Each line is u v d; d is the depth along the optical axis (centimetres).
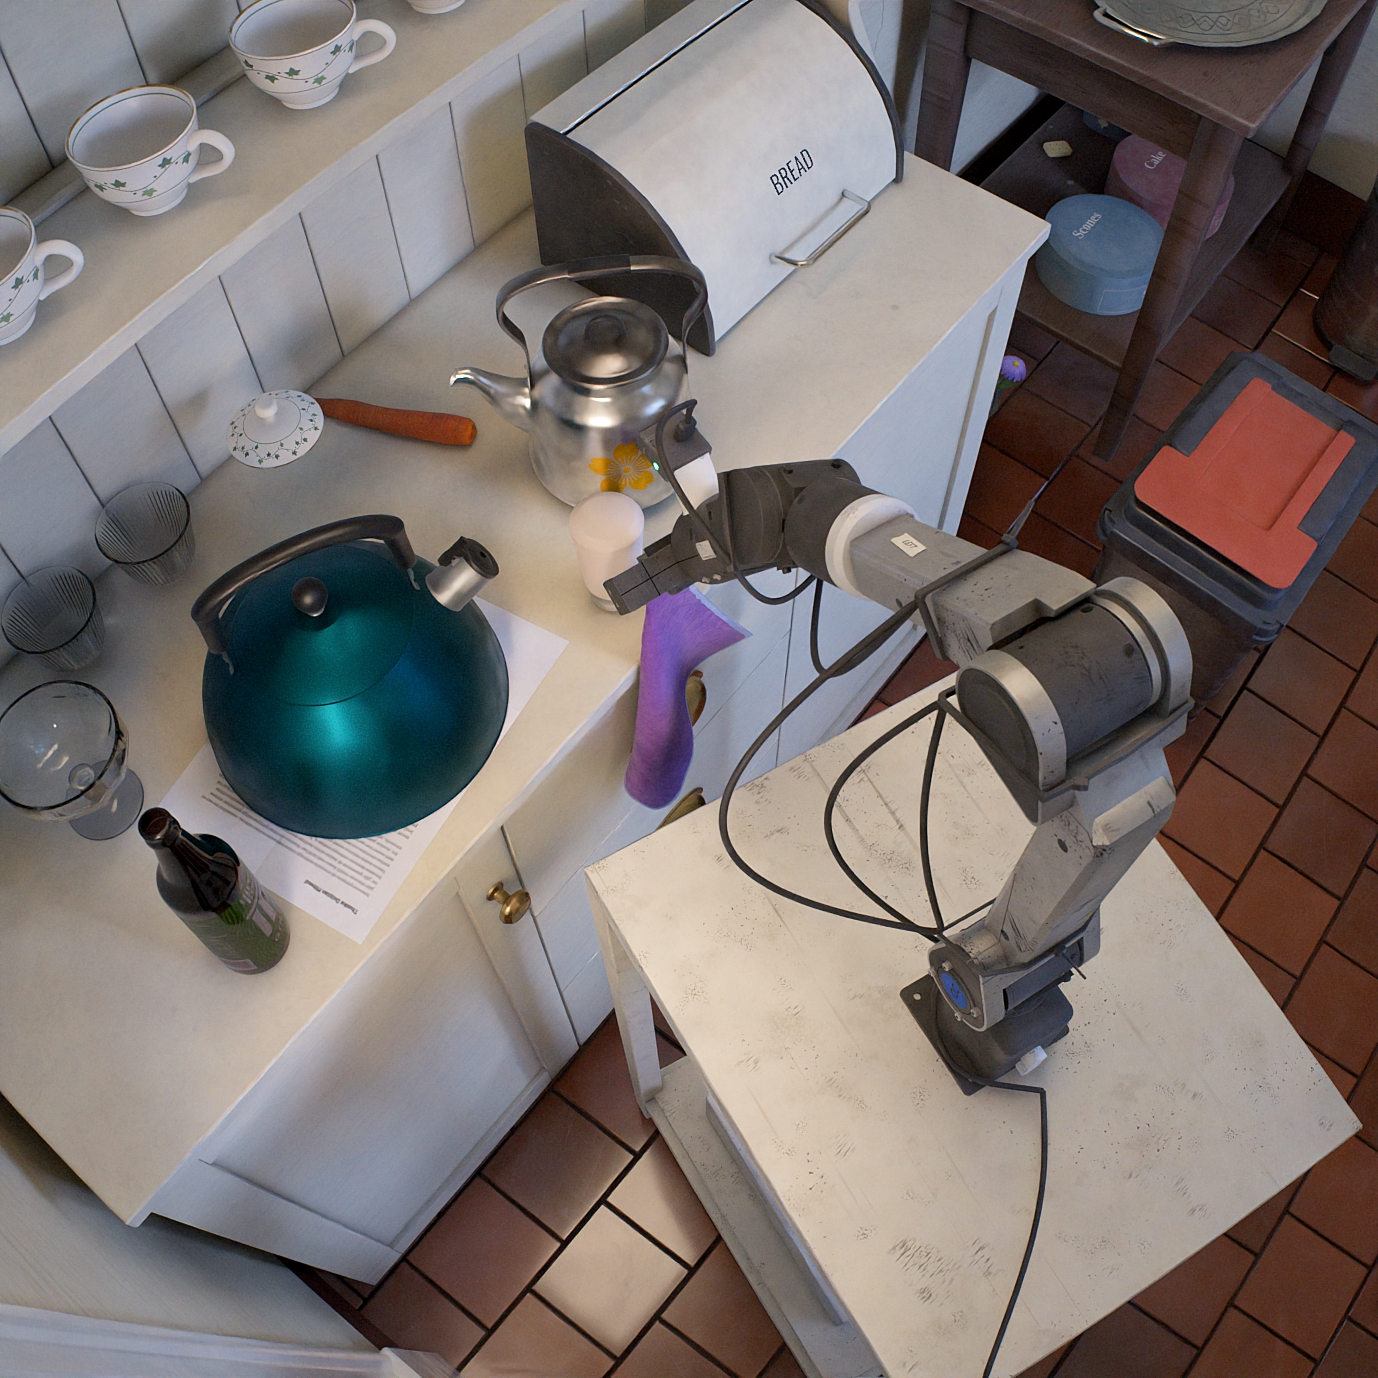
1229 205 229.5
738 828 101.7
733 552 79.6
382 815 101.0
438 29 91.5
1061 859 65.4
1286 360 240.7
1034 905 71.1
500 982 135.1
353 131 86.1
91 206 83.6
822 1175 89.8
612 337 105.4
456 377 106.8
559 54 123.7
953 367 141.4
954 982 82.4
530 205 135.3
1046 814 60.8
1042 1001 86.4
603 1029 184.7
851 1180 89.6
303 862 102.2
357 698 95.5
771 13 124.0
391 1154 138.4
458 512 117.1
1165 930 97.4
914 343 125.8
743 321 127.2
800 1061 93.5
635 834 141.0
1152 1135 90.4
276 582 98.4
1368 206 218.6
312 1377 104.1
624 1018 130.1
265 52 87.1
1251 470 166.0
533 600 112.9
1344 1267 166.6
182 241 81.6
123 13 82.8
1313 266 254.0
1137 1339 163.6
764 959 97.0
